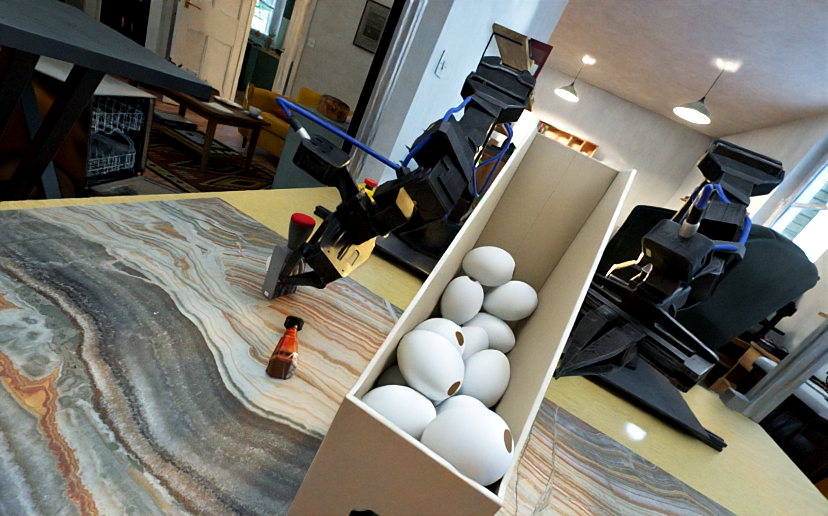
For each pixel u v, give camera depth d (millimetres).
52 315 309
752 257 1265
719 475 567
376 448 199
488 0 1487
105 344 307
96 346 302
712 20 3017
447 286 375
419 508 198
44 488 210
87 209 459
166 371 309
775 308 1505
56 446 230
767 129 4428
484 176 1870
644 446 545
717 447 636
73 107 718
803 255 1318
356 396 215
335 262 358
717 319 1480
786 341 2597
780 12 2577
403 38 923
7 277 322
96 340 306
